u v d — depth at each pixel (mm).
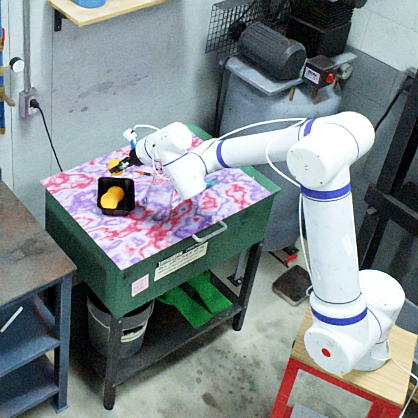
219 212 2693
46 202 2856
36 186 3064
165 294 3245
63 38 2723
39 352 2652
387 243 3340
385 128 3157
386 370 2231
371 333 2059
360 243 3010
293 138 2104
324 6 2938
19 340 2694
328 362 2063
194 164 2366
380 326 2087
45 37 2669
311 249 1994
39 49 2682
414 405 3004
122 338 2881
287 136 2127
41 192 3103
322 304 2030
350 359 1997
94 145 3146
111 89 3024
